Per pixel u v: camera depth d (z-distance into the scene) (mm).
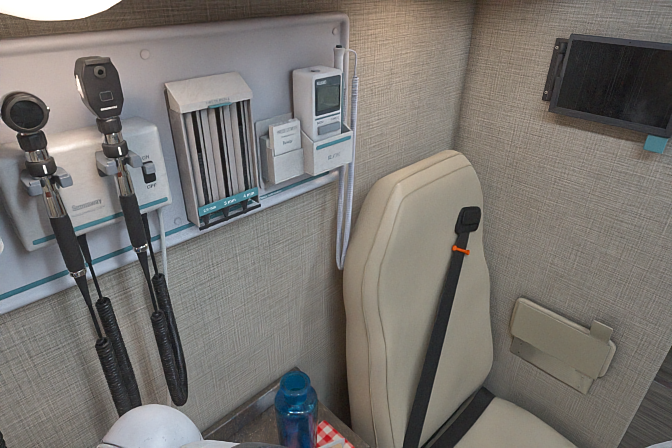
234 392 1006
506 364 1443
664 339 1067
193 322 845
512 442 1306
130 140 563
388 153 1084
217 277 846
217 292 860
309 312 1096
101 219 573
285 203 900
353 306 986
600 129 1008
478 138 1235
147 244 588
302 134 779
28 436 694
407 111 1075
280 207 895
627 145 981
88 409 752
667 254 999
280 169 771
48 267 602
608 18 926
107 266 653
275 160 756
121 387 635
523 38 1059
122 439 291
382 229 922
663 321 1054
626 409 1199
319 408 1092
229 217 736
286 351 1088
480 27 1124
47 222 530
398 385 1067
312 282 1060
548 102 1069
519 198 1209
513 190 1214
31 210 513
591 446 1319
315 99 740
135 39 567
